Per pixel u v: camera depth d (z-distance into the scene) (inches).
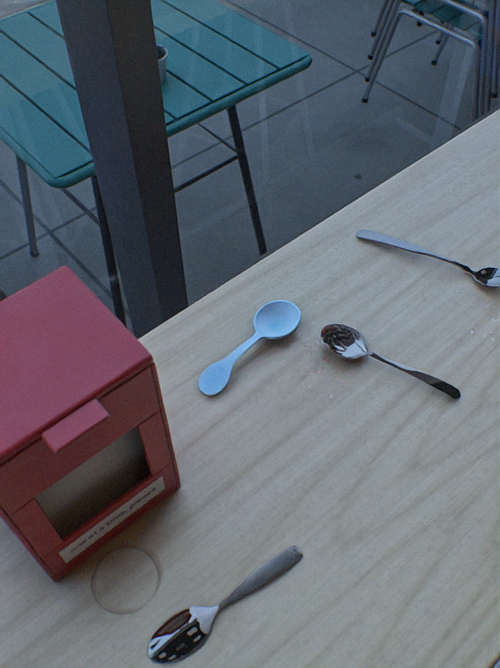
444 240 27.58
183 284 37.75
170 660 17.67
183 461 21.44
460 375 23.40
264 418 22.40
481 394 22.90
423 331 24.63
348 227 28.10
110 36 24.90
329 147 98.32
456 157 31.00
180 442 21.87
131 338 15.49
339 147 98.31
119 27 24.77
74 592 18.89
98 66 27.10
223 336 24.57
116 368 14.96
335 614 18.46
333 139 99.53
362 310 25.28
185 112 55.54
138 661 17.74
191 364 23.81
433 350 24.08
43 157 52.01
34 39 63.56
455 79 109.65
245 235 86.90
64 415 14.29
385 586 18.92
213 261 84.04
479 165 30.63
